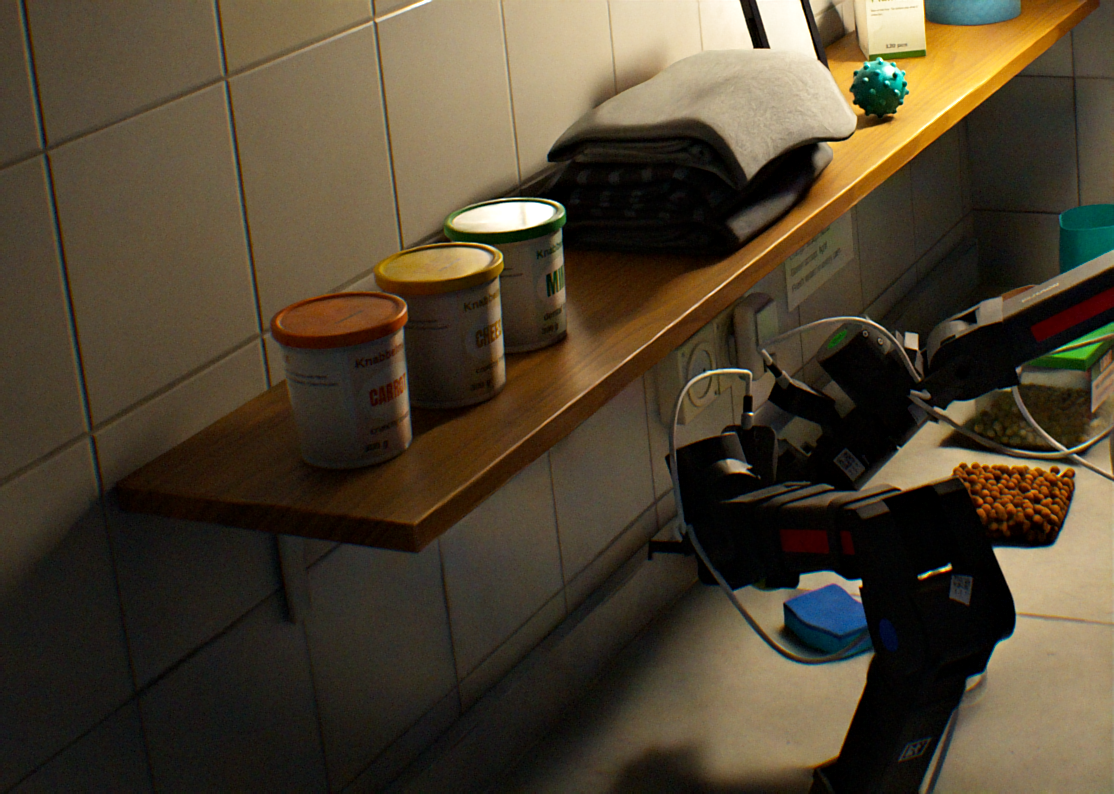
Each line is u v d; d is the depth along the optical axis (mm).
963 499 1529
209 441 1575
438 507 1440
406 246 1856
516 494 2033
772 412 2572
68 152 1470
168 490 1493
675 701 2088
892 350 2013
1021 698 2044
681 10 2326
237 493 1480
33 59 1437
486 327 1607
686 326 1776
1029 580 2279
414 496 1457
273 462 1530
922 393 2000
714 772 1957
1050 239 3184
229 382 1637
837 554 1566
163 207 1563
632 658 2178
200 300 1604
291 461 1529
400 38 1840
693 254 1923
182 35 1579
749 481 1777
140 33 1536
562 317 1734
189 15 1585
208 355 1614
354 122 1782
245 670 1659
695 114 1916
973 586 1499
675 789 1933
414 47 1860
